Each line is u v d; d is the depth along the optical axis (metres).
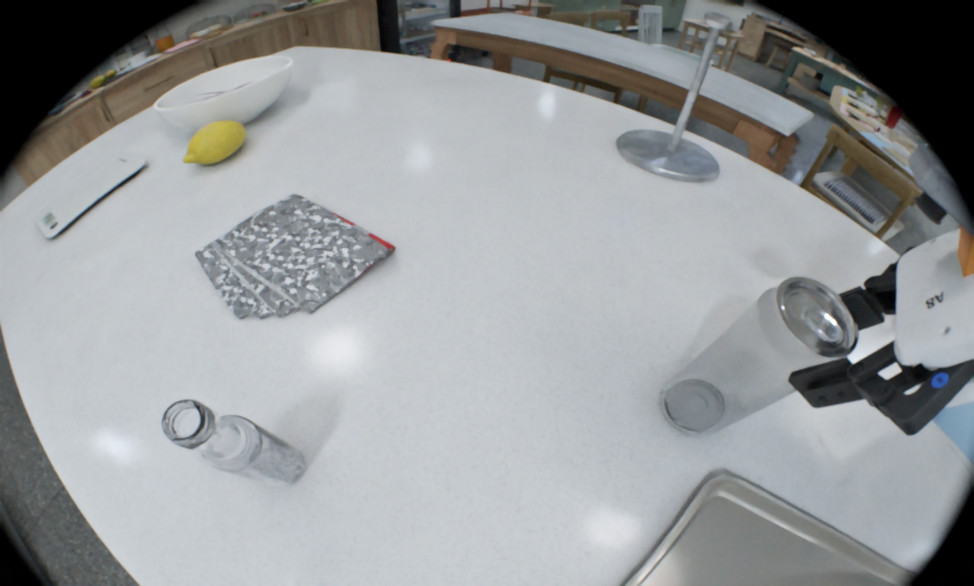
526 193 0.471
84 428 0.317
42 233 0.471
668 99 0.959
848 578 0.250
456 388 0.352
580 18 1.602
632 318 0.388
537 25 1.137
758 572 0.267
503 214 0.451
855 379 0.153
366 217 0.447
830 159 2.279
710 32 0.307
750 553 0.277
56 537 0.949
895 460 0.310
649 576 0.273
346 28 1.785
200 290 0.399
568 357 0.367
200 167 0.517
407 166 0.496
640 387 0.354
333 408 0.341
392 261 0.416
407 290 0.398
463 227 0.440
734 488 0.298
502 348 0.370
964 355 0.095
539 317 0.386
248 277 0.390
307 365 0.359
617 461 0.323
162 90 1.355
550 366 0.363
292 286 0.379
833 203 1.293
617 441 0.331
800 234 0.466
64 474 0.290
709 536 0.287
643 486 0.312
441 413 0.341
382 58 0.735
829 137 1.042
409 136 0.535
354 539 0.289
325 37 1.760
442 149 0.516
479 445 0.329
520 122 0.560
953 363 0.102
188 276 0.408
